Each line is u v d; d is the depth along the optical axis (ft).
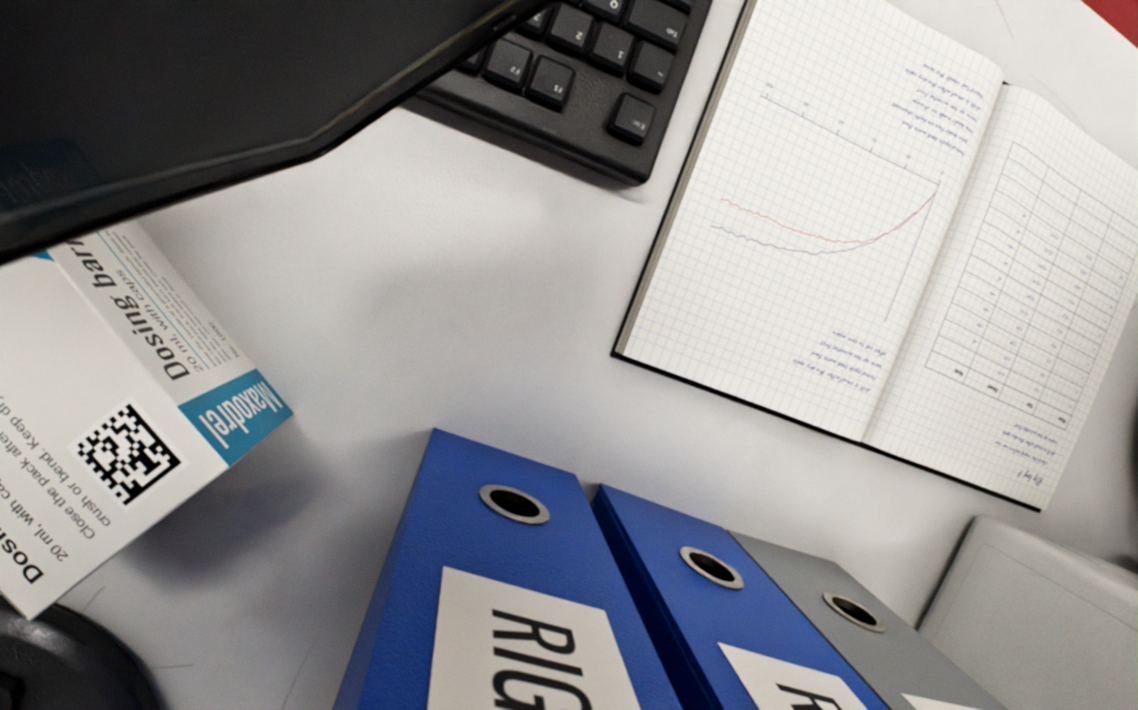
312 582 0.875
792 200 0.860
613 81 0.760
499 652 0.406
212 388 0.669
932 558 1.051
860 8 0.826
